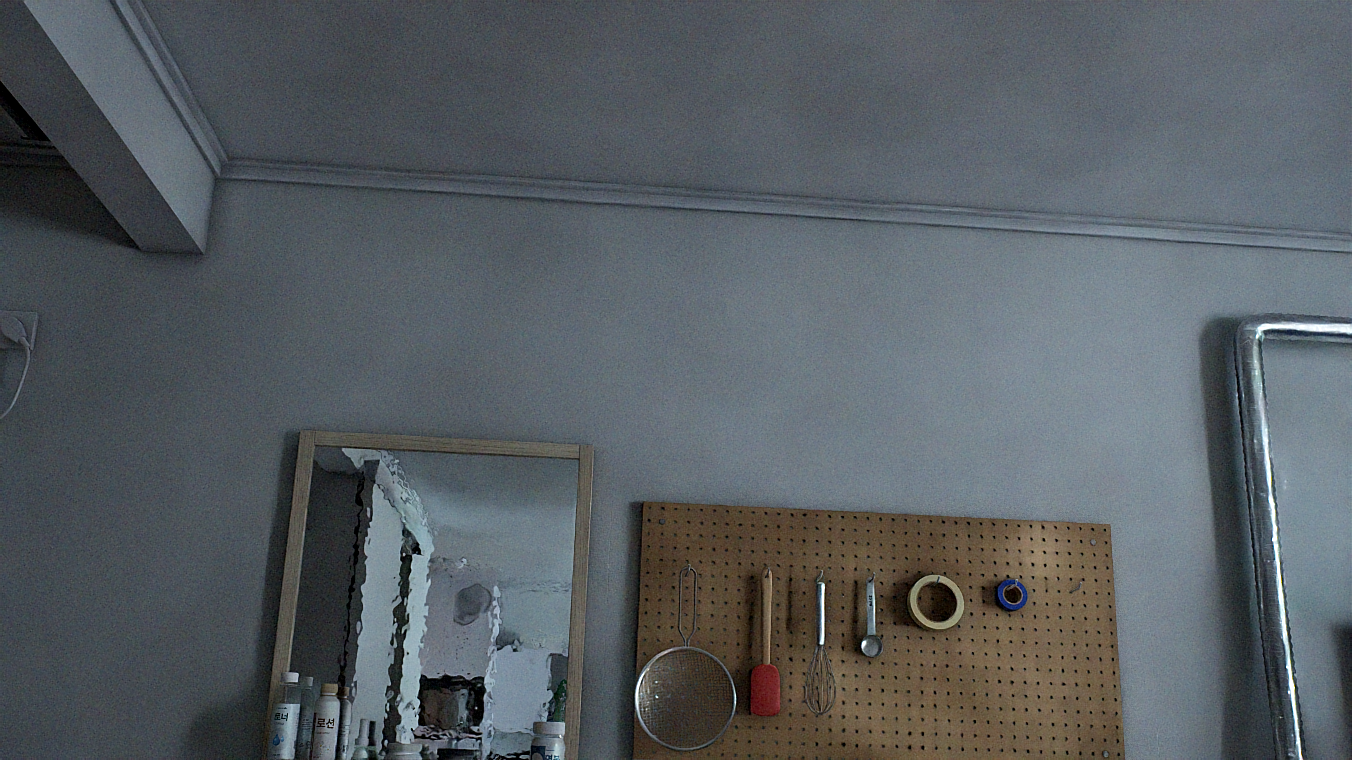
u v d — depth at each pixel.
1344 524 2.592
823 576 2.415
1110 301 2.684
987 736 2.413
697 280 2.617
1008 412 2.596
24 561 2.349
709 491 2.497
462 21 2.060
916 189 2.608
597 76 2.213
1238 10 1.958
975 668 2.429
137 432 2.432
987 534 2.503
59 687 2.295
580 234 2.622
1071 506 2.553
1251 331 2.609
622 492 2.482
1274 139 2.352
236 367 2.484
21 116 2.056
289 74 2.242
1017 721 2.408
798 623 2.423
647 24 2.050
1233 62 2.101
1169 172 2.496
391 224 2.593
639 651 2.383
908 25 2.028
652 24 2.050
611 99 2.290
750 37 2.077
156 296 2.509
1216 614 2.517
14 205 2.535
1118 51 2.081
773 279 2.632
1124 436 2.603
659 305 2.594
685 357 2.569
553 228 2.621
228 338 2.498
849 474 2.531
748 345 2.587
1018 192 2.605
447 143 2.479
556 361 2.543
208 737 2.293
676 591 2.420
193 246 2.499
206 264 2.536
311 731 2.234
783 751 2.356
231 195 2.580
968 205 2.674
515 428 2.498
